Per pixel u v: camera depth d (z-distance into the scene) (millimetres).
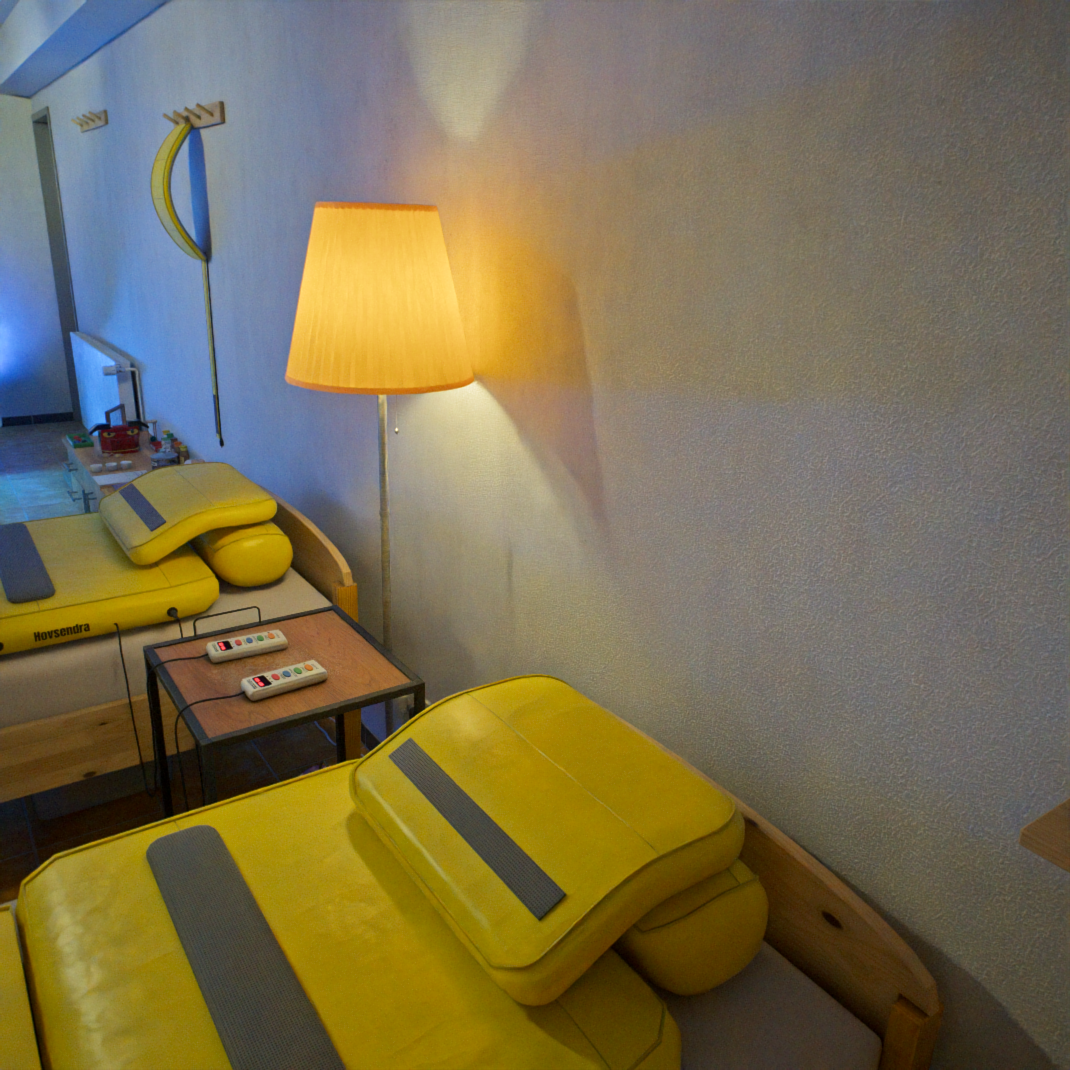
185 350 3830
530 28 1545
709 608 1413
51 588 2100
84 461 4142
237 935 1100
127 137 4062
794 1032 1137
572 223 1538
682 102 1288
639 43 1338
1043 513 961
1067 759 983
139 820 2413
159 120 3577
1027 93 906
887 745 1177
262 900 1181
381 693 1705
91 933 1118
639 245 1410
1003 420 980
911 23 992
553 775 1226
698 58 1250
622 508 1553
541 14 1515
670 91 1303
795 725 1304
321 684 1738
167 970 1067
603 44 1403
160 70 3449
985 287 973
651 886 1053
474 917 1072
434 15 1789
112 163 4402
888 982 1139
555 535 1737
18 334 6547
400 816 1241
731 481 1330
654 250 1384
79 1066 954
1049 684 986
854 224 1091
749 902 1147
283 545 2396
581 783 1208
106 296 5086
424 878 1158
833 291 1131
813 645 1252
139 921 1140
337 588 2311
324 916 1157
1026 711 1013
